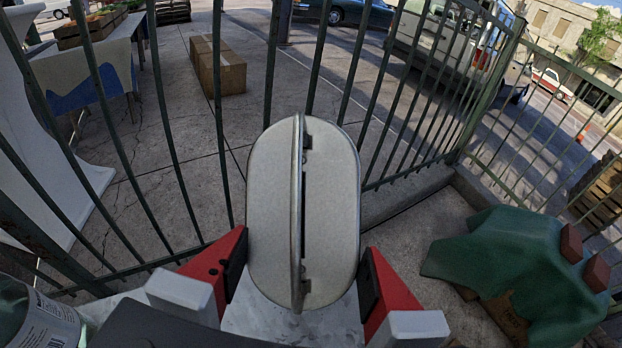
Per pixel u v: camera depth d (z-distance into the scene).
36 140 0.739
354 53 0.609
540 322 0.659
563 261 0.638
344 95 0.702
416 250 1.276
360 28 0.556
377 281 0.092
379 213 1.290
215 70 0.449
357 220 0.117
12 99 0.567
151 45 0.338
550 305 0.667
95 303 0.207
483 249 0.921
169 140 0.494
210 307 0.068
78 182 1.003
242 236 0.105
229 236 0.101
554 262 0.646
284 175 0.120
